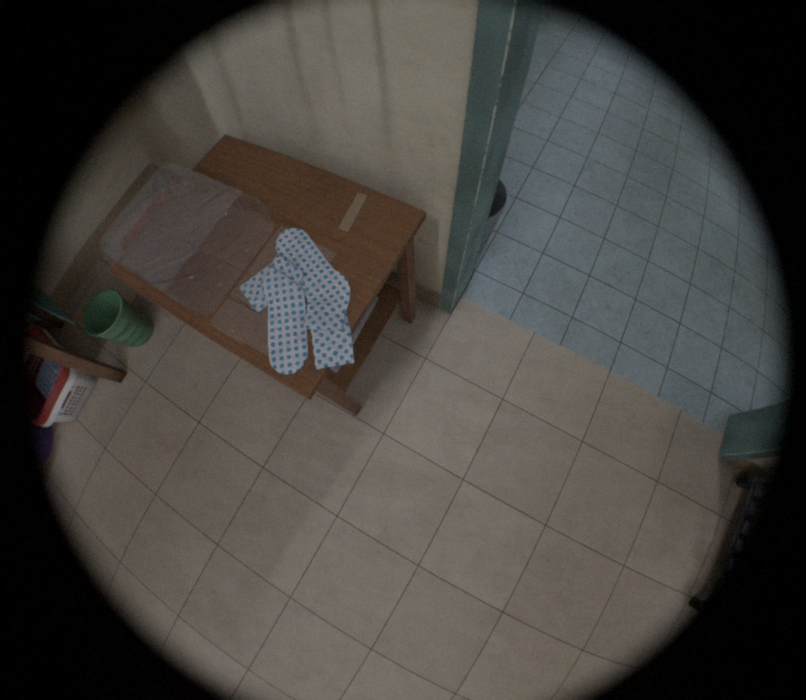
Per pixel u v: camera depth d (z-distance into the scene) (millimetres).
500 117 522
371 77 532
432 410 1141
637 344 1180
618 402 1126
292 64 575
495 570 999
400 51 464
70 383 1053
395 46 460
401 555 1022
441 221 802
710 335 1180
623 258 1278
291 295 651
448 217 776
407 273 885
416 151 643
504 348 1193
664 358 1162
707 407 1107
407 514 1055
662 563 975
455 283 1014
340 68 541
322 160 815
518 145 1450
